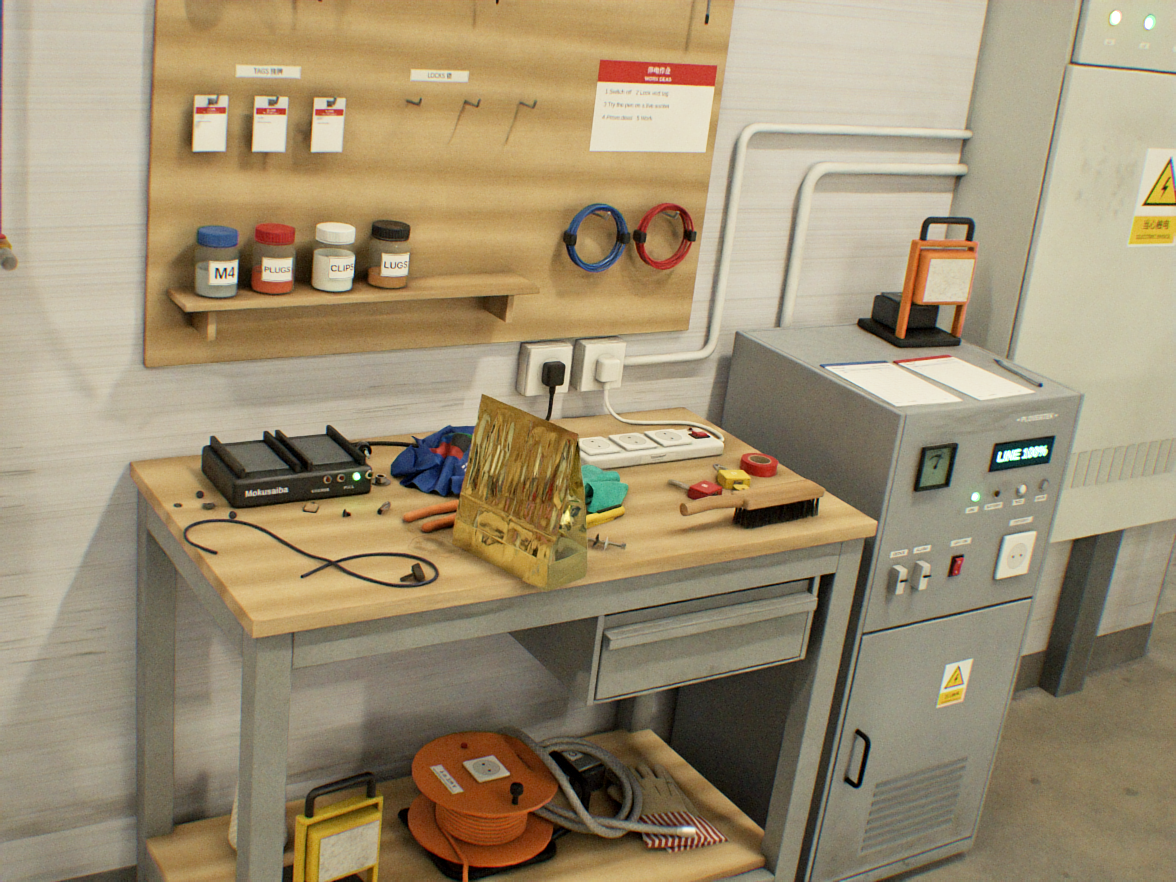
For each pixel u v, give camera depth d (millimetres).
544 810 2618
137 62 2107
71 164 2109
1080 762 3457
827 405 2615
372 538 2151
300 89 2231
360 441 2463
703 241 2742
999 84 2892
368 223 2368
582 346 2653
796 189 2812
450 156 2400
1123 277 3023
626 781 2743
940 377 2675
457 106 2375
